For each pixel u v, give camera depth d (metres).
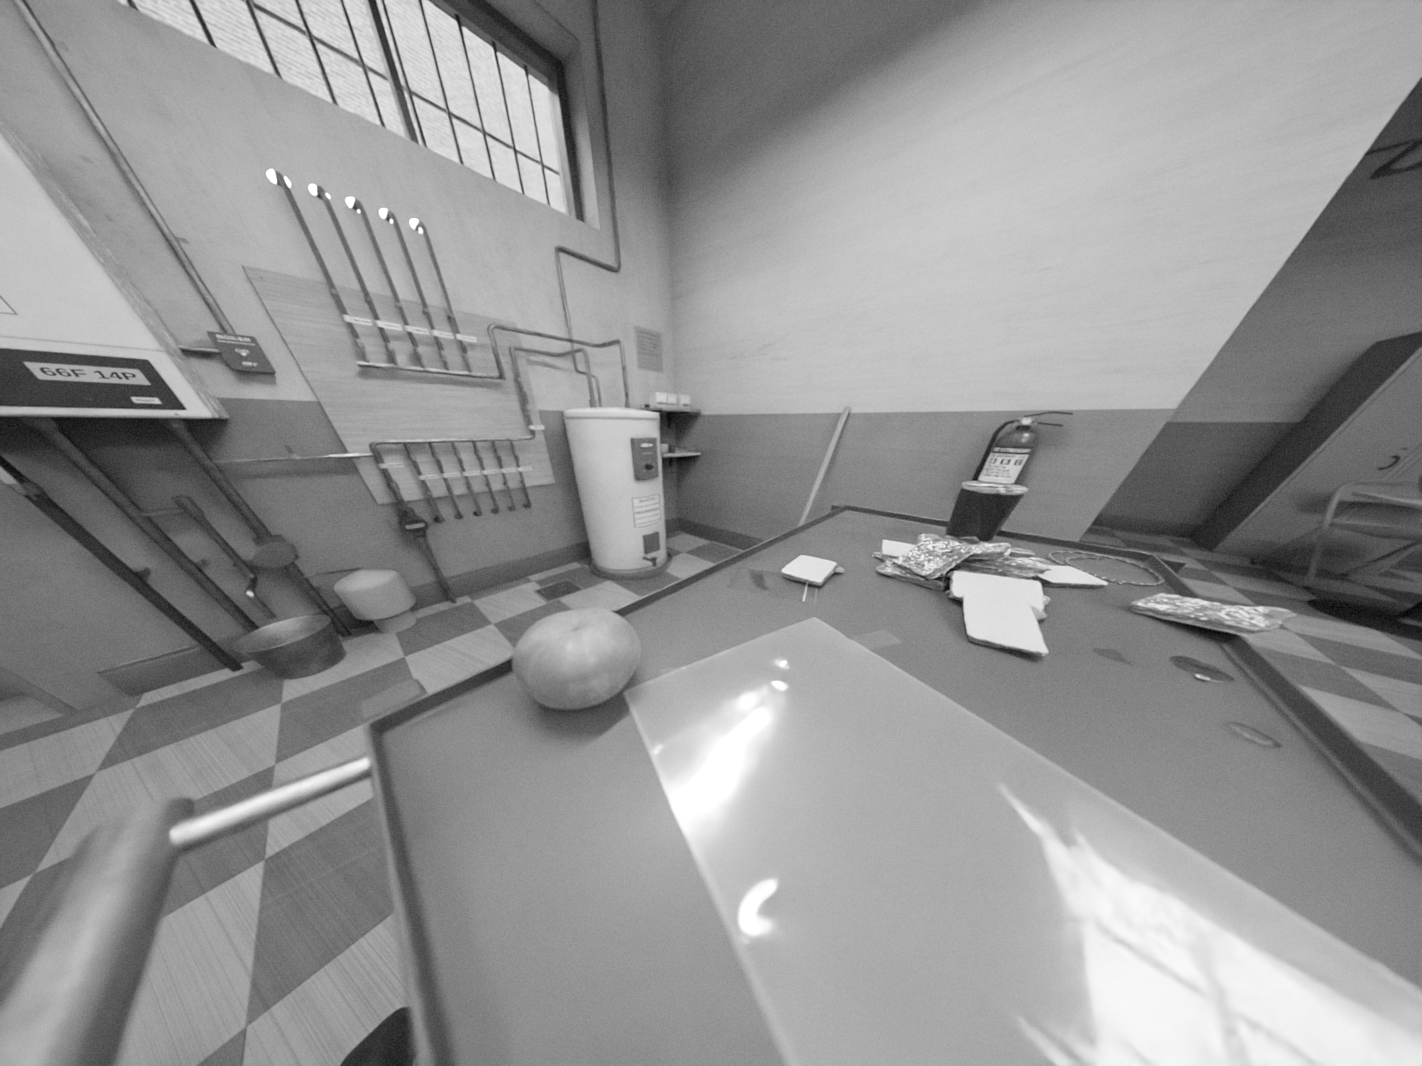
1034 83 0.904
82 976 0.094
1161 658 0.275
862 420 1.518
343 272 1.057
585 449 1.513
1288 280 2.073
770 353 1.677
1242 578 1.993
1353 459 1.938
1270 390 2.251
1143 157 0.845
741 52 1.287
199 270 0.886
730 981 0.113
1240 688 0.244
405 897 0.124
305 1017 0.492
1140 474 2.761
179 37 0.768
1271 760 0.191
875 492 1.606
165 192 0.819
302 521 1.193
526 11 1.169
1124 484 2.839
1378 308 1.939
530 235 1.362
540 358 1.555
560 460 1.810
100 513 0.911
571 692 0.189
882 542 0.520
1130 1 0.782
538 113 6.602
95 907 0.107
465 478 1.462
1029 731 0.207
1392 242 1.852
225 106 0.833
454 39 5.544
